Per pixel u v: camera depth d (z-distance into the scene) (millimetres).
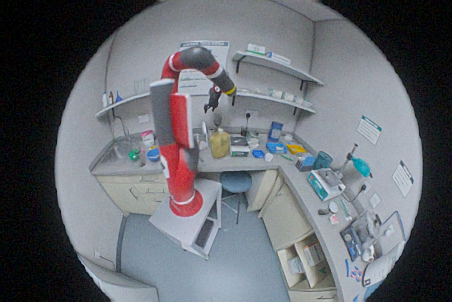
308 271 522
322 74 716
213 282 745
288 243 771
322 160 772
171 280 638
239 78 887
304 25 381
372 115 362
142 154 764
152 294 338
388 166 281
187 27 383
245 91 813
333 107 742
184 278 708
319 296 256
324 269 493
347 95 543
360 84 358
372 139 414
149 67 559
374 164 418
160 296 410
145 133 809
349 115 592
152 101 239
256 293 671
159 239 977
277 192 990
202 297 572
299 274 718
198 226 516
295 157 1010
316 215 538
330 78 645
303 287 476
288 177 775
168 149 351
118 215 828
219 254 1016
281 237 881
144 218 1113
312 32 439
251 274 860
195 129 1131
